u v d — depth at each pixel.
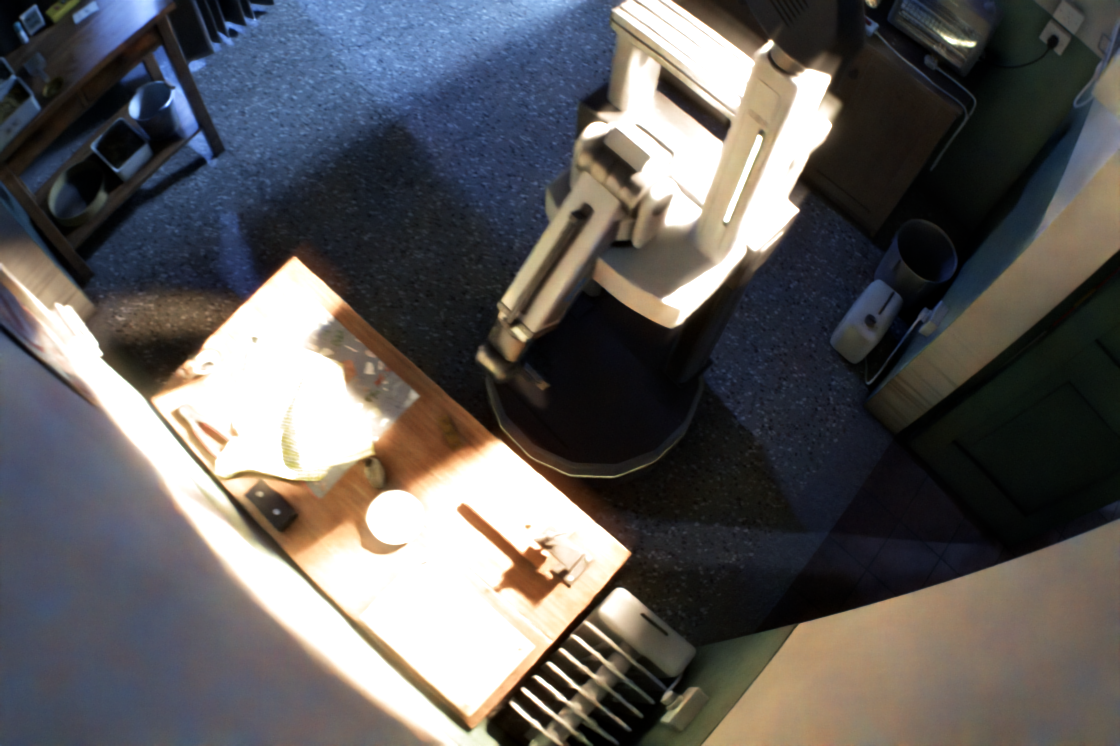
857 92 2.309
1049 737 0.389
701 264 1.488
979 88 2.303
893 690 0.700
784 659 1.173
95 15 2.063
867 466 2.507
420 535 1.558
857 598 2.363
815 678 0.960
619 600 1.744
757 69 1.043
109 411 1.062
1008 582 0.628
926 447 2.445
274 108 2.906
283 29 3.055
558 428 2.255
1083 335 1.579
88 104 2.104
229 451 1.585
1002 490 2.262
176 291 2.636
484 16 3.086
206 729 0.391
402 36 3.039
